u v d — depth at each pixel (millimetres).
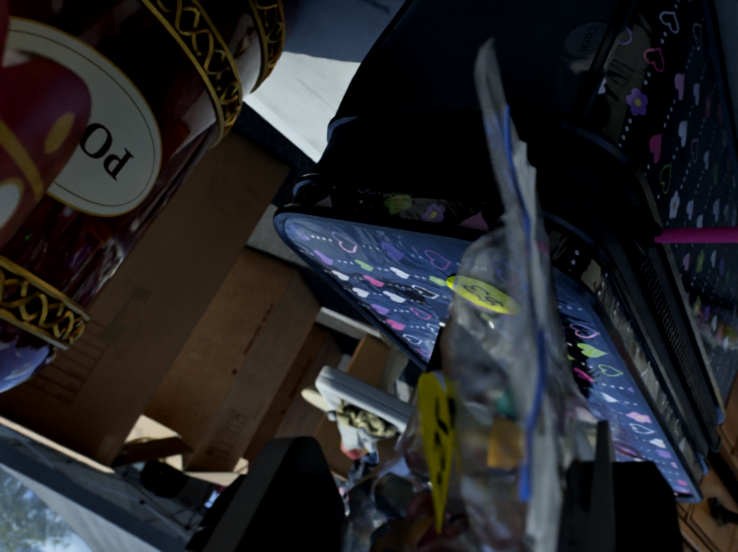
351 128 201
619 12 172
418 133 184
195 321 2194
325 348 4713
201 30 214
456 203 162
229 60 233
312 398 2976
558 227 152
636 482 82
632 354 183
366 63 217
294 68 330
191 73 220
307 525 100
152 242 2174
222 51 226
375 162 186
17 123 70
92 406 2028
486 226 154
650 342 188
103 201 205
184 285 2196
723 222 236
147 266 2157
